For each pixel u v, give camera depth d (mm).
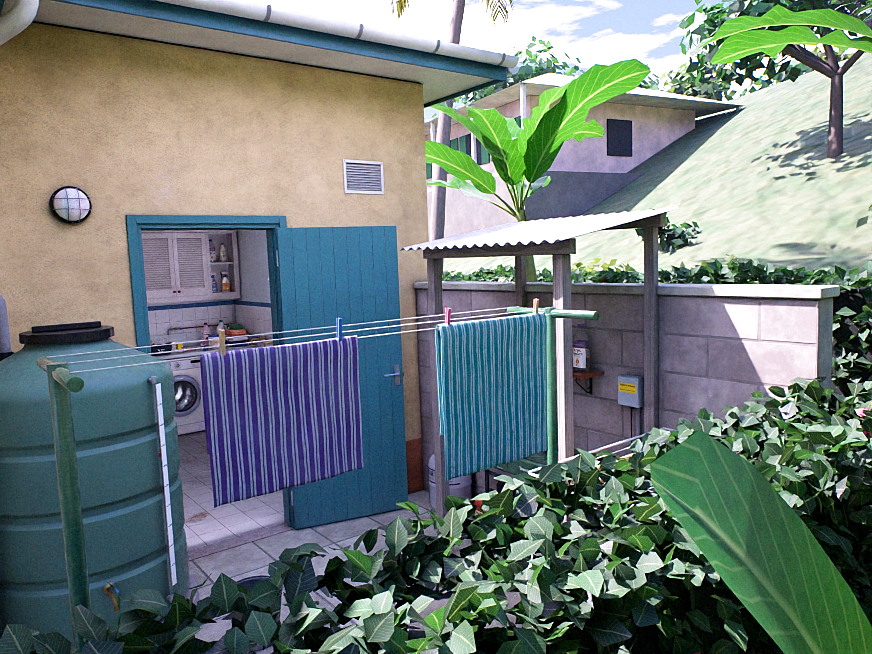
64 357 2992
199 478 5753
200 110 4042
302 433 1658
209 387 1503
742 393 3119
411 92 4981
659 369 3462
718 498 909
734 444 2133
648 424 3494
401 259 5016
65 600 2888
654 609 1388
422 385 5153
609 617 1298
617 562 1277
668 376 3424
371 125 4786
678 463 882
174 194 3978
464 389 1968
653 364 3437
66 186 3603
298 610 1192
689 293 3265
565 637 1278
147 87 3850
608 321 3692
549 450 2469
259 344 7599
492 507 1602
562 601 1297
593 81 7336
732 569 832
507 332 2064
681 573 1413
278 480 1623
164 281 7301
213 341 7444
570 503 1806
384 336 4699
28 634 1063
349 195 4709
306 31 3949
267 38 3815
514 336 2084
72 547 1488
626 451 3677
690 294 3261
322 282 4489
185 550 3417
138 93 3822
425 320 5044
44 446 2816
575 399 3935
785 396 2673
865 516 2050
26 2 2997
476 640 1196
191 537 4512
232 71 4147
